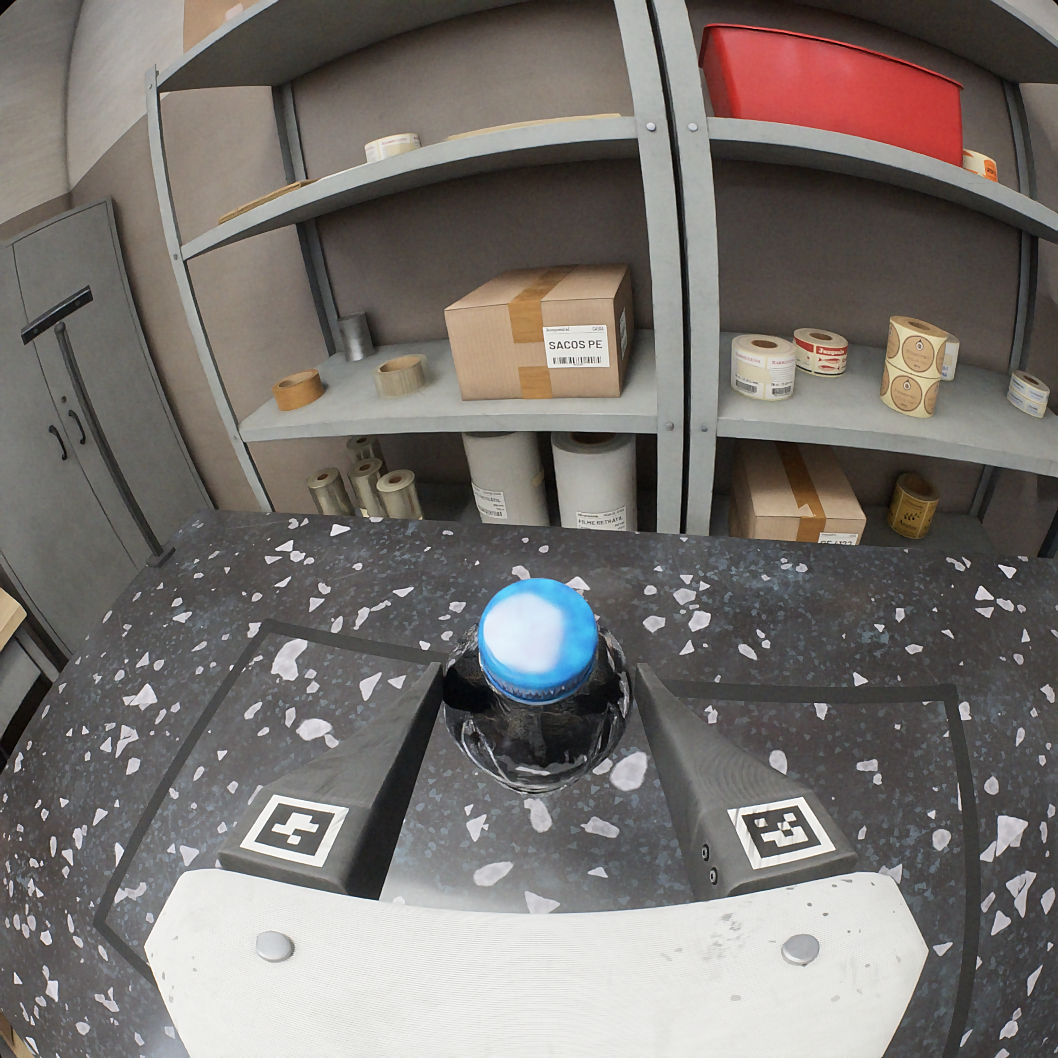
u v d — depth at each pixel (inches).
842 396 27.84
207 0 12.38
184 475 64.15
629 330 35.49
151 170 37.20
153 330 53.72
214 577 31.94
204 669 25.01
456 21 25.41
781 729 18.58
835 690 19.37
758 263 34.90
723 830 3.15
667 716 5.02
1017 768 12.91
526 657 4.58
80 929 10.45
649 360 34.77
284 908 2.09
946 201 24.35
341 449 59.06
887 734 16.94
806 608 23.38
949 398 26.99
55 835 14.65
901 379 24.51
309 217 37.48
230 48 17.31
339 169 36.88
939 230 26.44
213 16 13.85
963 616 20.40
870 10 13.04
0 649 25.99
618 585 26.72
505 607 4.83
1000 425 23.62
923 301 31.20
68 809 16.34
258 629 27.28
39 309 33.55
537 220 37.50
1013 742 13.97
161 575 33.14
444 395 34.05
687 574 26.62
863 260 31.35
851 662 20.29
